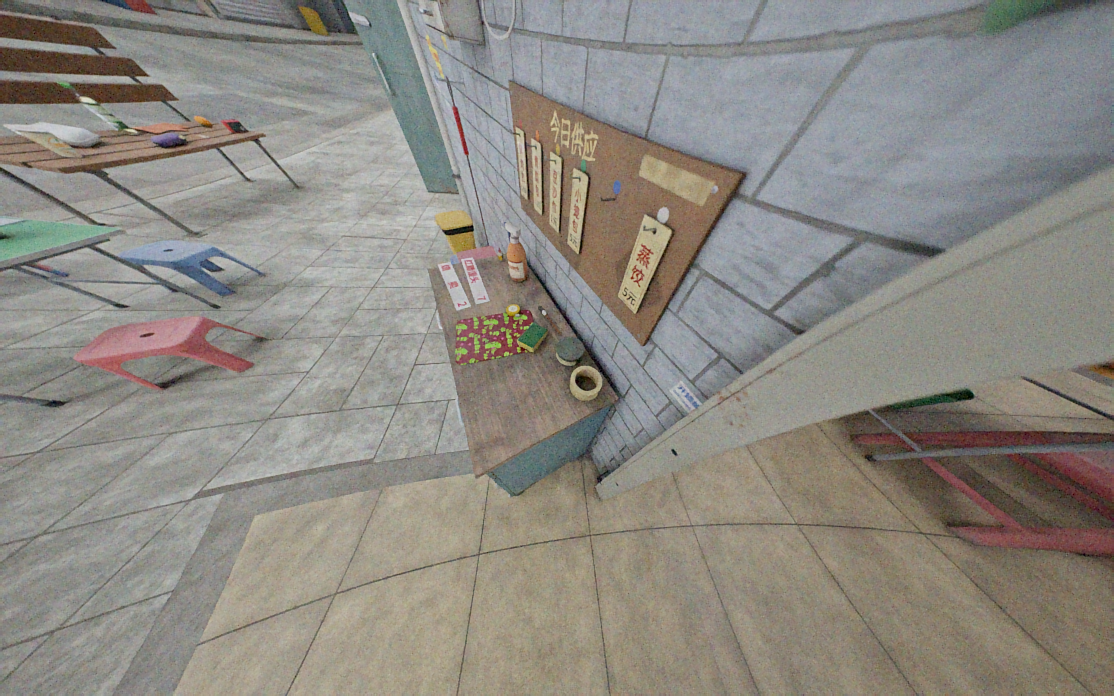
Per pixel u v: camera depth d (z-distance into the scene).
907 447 1.331
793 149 0.245
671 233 0.362
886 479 1.374
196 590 1.039
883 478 1.376
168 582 1.058
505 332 0.838
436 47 1.398
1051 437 1.118
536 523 1.120
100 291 1.909
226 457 1.283
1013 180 0.184
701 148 0.310
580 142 0.499
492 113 0.951
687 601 1.020
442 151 3.143
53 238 1.449
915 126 0.200
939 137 0.195
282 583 1.029
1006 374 0.173
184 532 1.132
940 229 0.202
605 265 0.555
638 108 0.373
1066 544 1.129
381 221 2.850
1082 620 1.179
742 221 0.293
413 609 0.976
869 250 0.226
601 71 0.419
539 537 1.092
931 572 1.181
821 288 0.255
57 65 2.370
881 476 1.380
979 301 0.169
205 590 1.037
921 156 0.201
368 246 2.503
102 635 1.008
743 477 1.301
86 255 2.114
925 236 0.207
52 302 1.835
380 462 1.257
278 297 1.965
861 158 0.218
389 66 2.667
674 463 0.497
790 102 0.241
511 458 0.591
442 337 1.790
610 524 1.133
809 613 1.051
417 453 1.283
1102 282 0.151
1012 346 0.169
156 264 1.789
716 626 0.995
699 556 1.097
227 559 1.077
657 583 1.037
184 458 1.287
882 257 0.222
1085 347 0.158
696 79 0.299
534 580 1.017
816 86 0.228
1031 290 0.160
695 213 0.326
